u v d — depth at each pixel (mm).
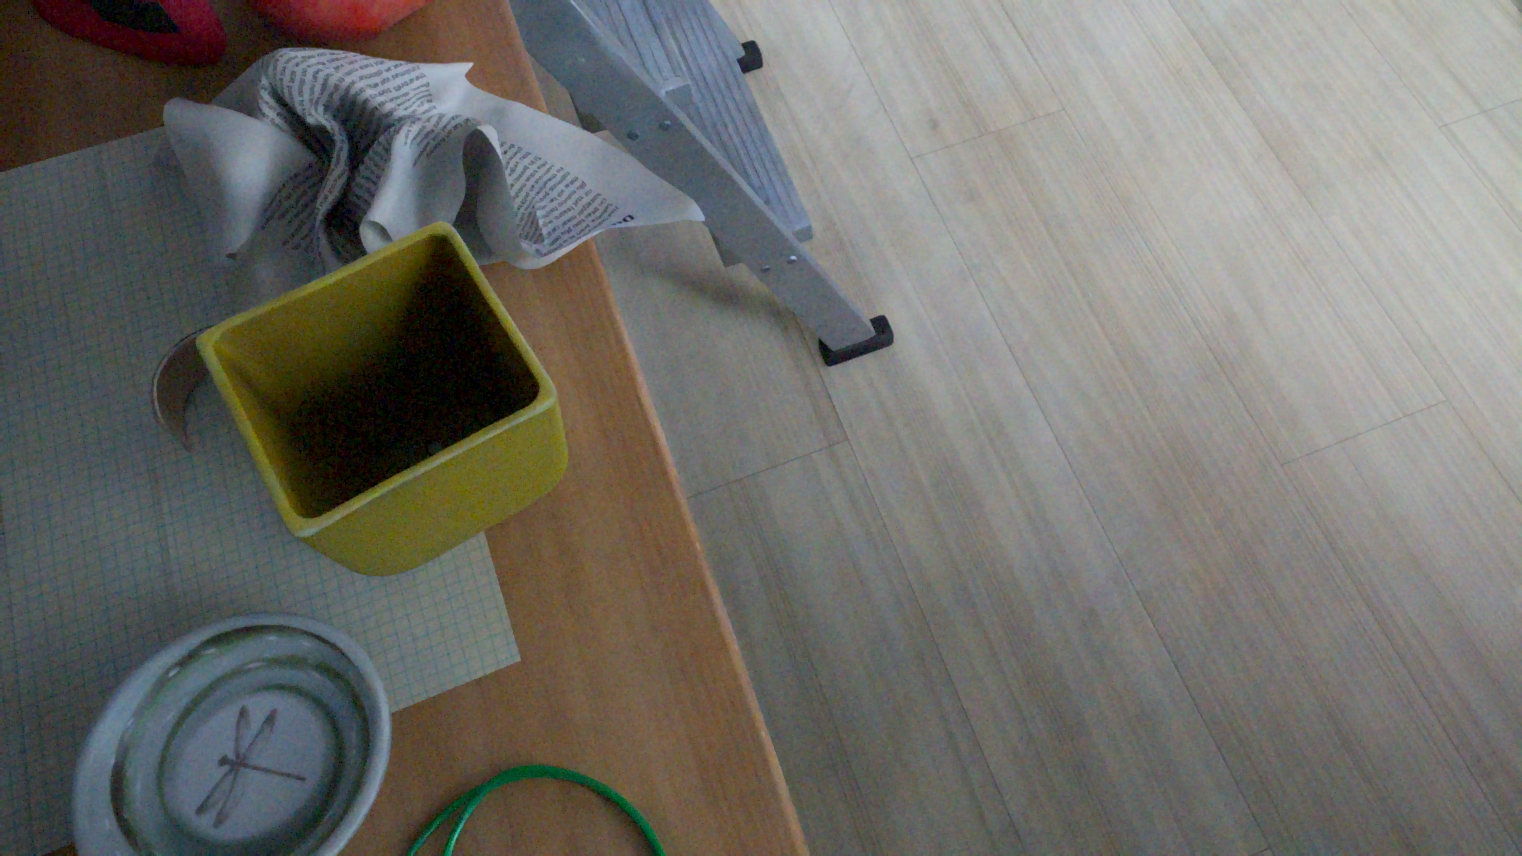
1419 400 1351
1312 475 1306
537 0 834
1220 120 1535
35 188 574
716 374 1355
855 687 1193
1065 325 1391
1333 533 1275
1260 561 1260
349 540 418
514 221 511
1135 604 1236
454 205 533
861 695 1190
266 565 489
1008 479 1299
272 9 569
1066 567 1254
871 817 1137
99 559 489
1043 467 1306
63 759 453
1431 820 1143
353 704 451
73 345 535
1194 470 1307
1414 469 1311
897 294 1407
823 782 1151
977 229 1452
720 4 1618
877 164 1496
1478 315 1404
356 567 436
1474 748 1175
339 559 425
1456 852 1131
